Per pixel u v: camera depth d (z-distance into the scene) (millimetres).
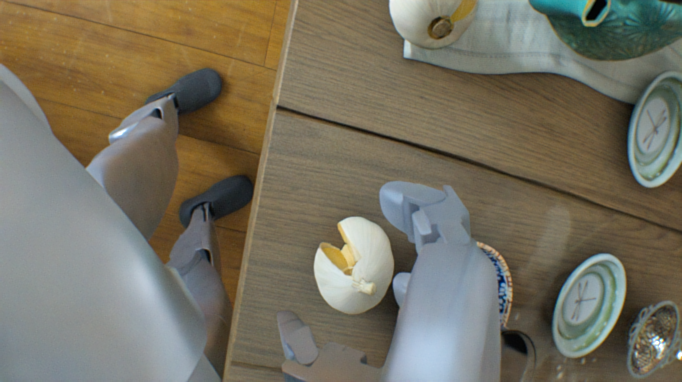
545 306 417
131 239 112
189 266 779
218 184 1127
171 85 1056
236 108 1101
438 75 335
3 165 92
